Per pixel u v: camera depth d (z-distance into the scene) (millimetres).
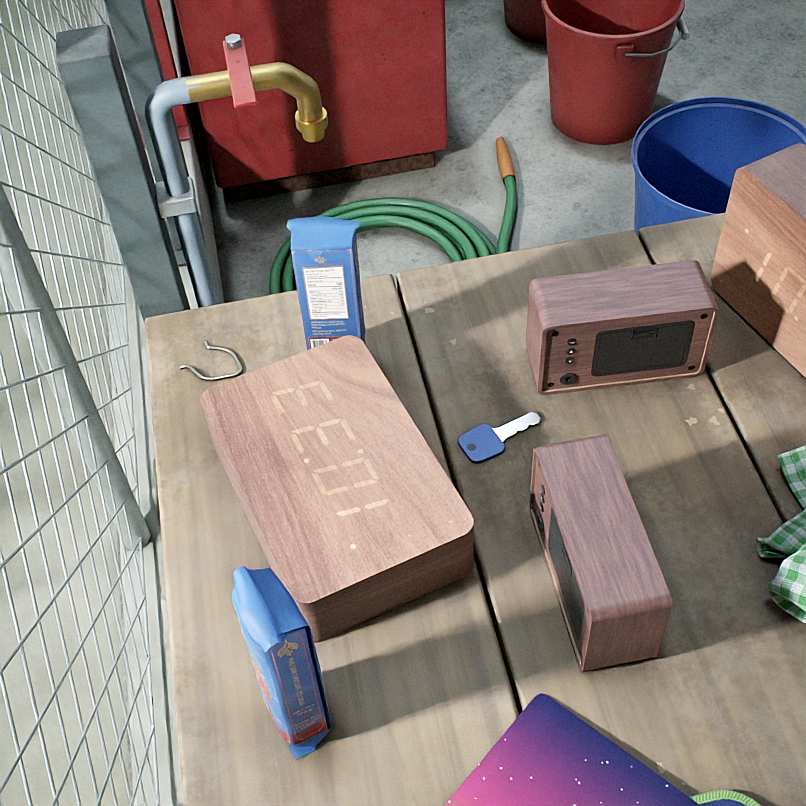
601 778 508
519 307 702
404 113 1907
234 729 536
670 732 524
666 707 532
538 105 2151
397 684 546
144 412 1437
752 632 554
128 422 1428
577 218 1944
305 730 514
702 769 513
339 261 596
